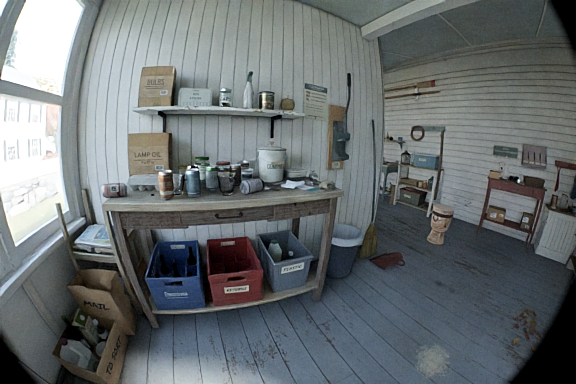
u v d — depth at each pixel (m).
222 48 1.117
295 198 0.884
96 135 0.890
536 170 0.825
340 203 1.649
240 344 0.745
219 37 1.095
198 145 1.162
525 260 0.613
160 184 0.698
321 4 1.245
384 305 0.967
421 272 1.219
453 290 0.861
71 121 0.750
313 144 1.458
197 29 1.030
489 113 1.563
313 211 0.981
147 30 0.903
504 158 1.374
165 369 0.472
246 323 0.912
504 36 0.789
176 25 0.972
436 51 2.057
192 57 1.058
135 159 0.865
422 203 2.754
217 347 0.702
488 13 0.574
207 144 1.182
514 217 1.130
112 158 0.956
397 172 3.376
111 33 0.797
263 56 1.224
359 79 1.553
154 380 0.382
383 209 2.941
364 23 1.414
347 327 0.844
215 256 1.247
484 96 1.593
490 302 0.531
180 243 1.144
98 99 0.859
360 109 1.596
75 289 0.469
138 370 0.400
